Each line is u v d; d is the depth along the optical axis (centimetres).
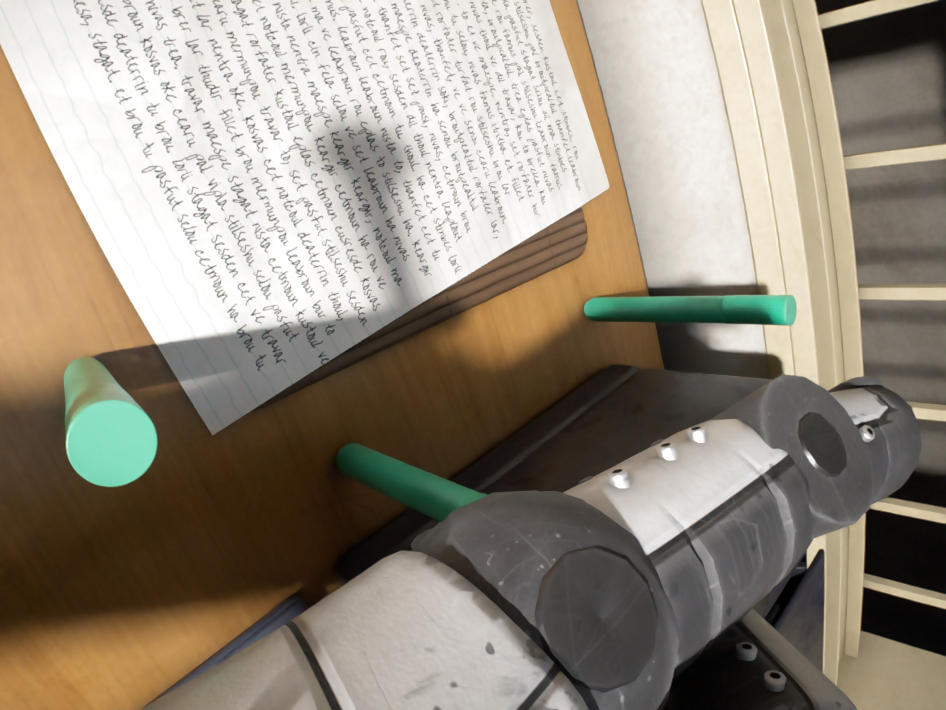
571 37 32.8
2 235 16.5
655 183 37.6
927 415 39.7
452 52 27.0
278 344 22.8
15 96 16.2
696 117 33.3
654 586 5.3
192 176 20.1
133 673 19.9
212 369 21.2
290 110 22.2
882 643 52.8
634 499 6.2
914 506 43.6
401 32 25.1
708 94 32.0
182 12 19.1
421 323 27.2
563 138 32.4
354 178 24.3
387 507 27.1
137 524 20.0
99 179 18.1
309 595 24.7
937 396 182.4
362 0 23.7
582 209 34.3
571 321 34.3
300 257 23.1
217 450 21.8
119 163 18.4
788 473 6.9
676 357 42.8
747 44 28.6
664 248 39.4
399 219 25.9
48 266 17.5
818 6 157.9
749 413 7.7
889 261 177.8
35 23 16.0
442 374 28.6
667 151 35.8
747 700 5.7
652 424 27.4
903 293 37.7
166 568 20.7
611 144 35.7
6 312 16.8
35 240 17.2
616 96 36.7
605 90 37.0
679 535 5.9
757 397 7.8
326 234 23.7
